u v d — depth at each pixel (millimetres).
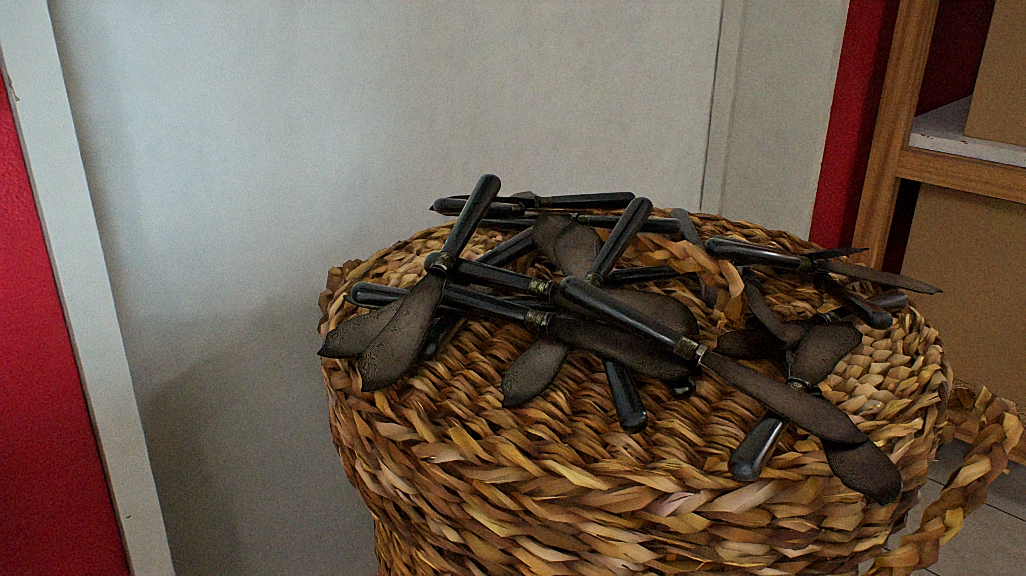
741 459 390
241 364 769
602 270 511
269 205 736
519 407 470
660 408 469
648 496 398
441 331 511
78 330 459
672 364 455
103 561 524
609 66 993
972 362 1243
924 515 492
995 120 1124
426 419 454
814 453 418
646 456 427
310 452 862
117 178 638
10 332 441
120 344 479
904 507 470
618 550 410
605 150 1039
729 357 524
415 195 849
